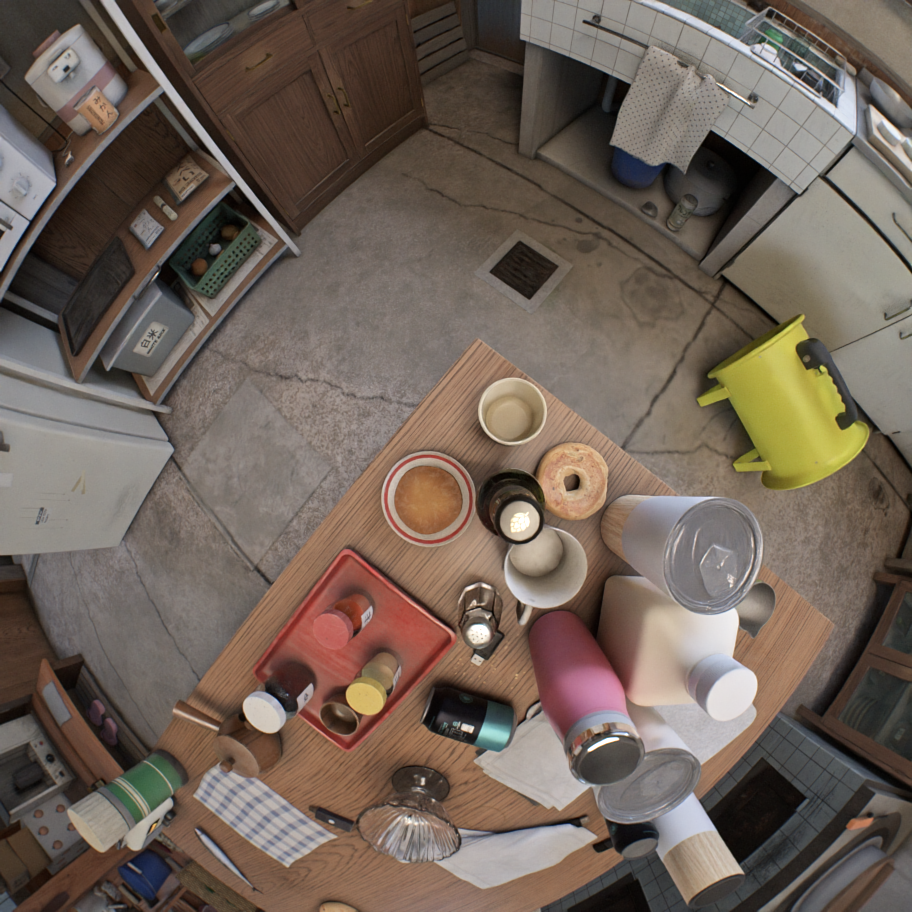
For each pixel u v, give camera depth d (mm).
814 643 342
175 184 812
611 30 653
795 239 842
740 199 1214
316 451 1119
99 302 766
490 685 356
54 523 645
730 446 1100
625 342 1191
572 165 1337
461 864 264
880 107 486
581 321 1210
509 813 300
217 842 236
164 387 1076
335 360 1191
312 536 401
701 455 1096
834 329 944
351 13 770
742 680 164
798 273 919
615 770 154
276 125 907
